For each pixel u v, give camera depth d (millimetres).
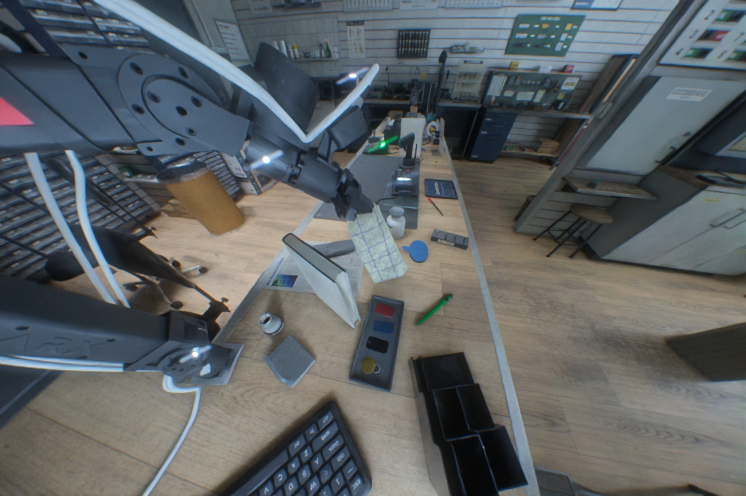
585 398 921
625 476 725
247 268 1553
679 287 1402
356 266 530
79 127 103
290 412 304
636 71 919
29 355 147
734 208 1010
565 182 1415
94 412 294
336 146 210
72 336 160
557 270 1534
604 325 1194
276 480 237
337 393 324
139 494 235
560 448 795
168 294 1368
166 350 232
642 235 1274
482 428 247
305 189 225
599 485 712
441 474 194
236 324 410
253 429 287
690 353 1013
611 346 1099
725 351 900
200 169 1492
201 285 1429
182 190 1446
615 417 863
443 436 225
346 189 233
